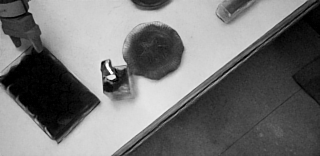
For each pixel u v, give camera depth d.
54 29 1.240
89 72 1.185
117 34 1.223
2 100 1.171
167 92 1.150
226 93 1.897
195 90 1.148
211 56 1.180
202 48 1.190
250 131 1.830
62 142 1.119
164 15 1.235
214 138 1.828
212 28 1.211
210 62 1.174
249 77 1.917
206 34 1.205
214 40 1.197
